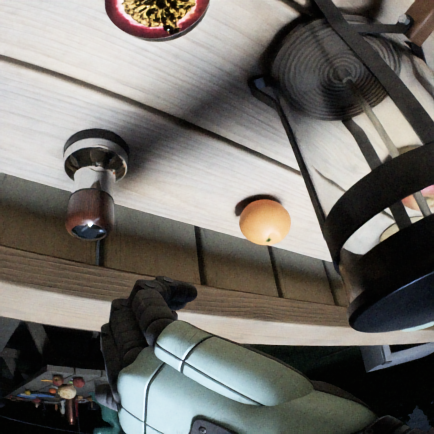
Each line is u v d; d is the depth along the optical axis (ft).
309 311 1.549
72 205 0.821
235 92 0.877
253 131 0.999
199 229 1.618
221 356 0.433
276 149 1.071
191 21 0.552
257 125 0.981
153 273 1.333
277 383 0.404
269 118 0.963
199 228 1.621
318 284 1.901
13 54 0.683
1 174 1.163
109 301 1.042
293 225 1.460
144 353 0.483
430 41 0.744
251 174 1.162
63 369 5.588
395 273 0.390
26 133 0.898
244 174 1.158
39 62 0.720
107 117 0.898
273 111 0.942
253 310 1.359
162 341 0.456
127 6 0.557
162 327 0.476
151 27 0.558
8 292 0.915
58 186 1.101
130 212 1.427
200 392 0.427
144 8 0.560
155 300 0.542
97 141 0.898
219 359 0.430
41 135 0.914
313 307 1.580
